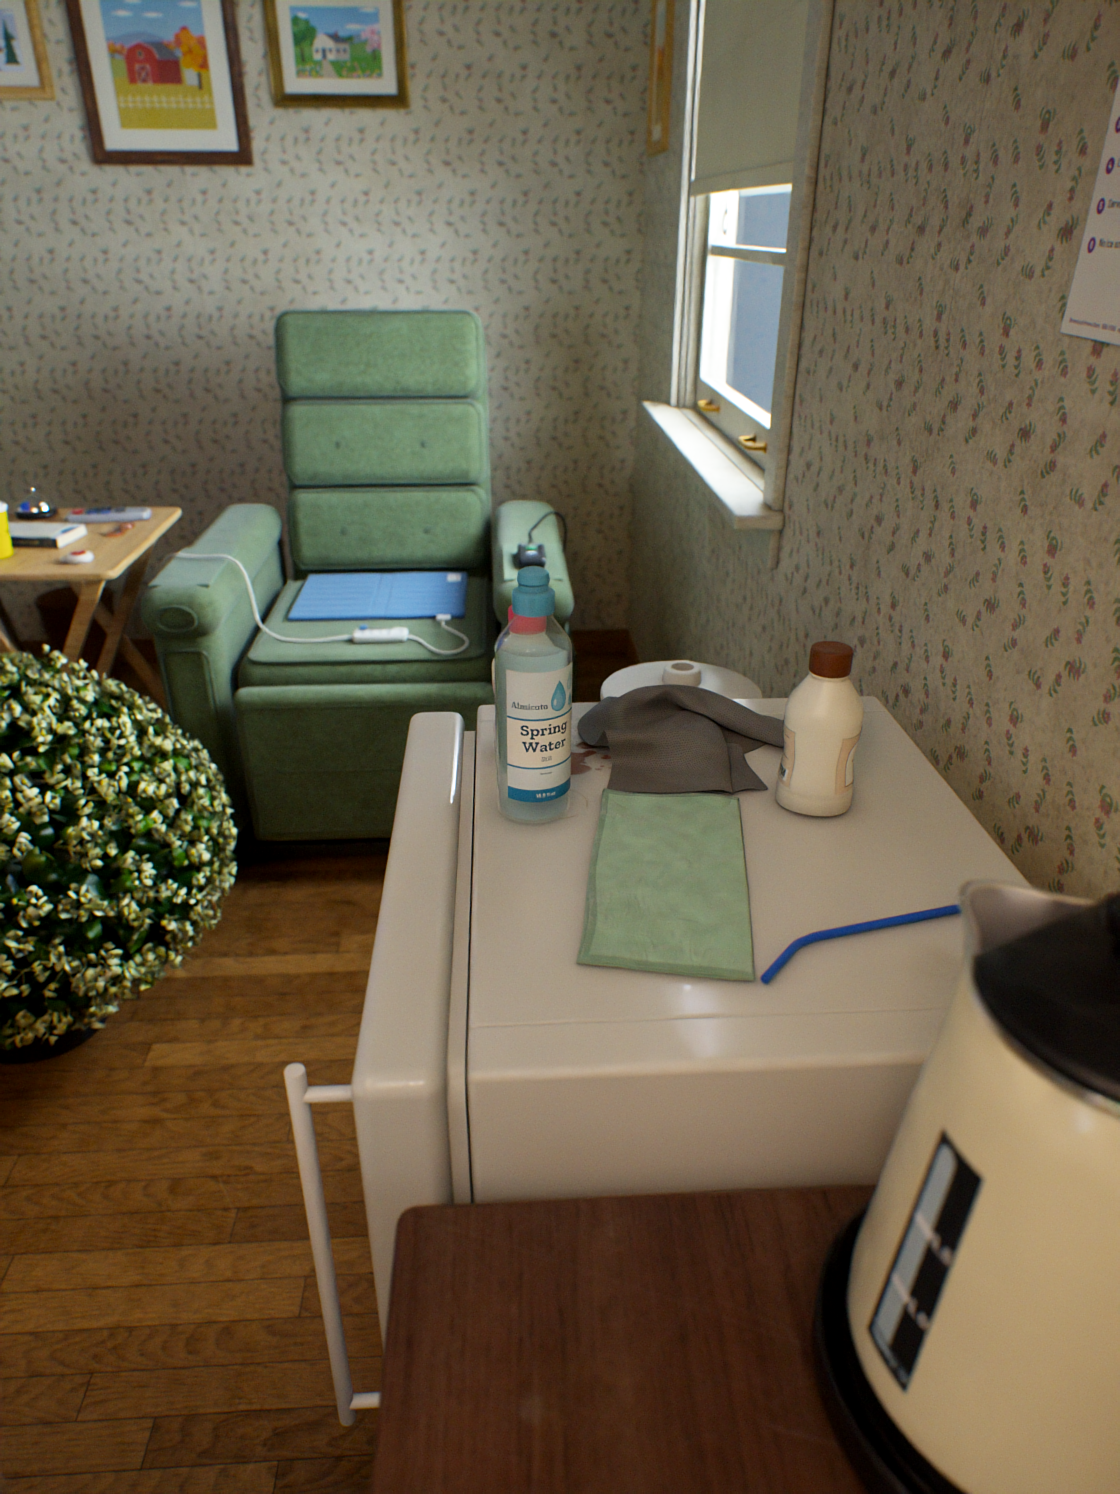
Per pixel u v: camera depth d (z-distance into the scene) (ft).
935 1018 1.934
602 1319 1.542
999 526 2.783
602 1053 1.851
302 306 9.295
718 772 2.694
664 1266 1.620
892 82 3.444
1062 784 2.501
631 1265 1.621
